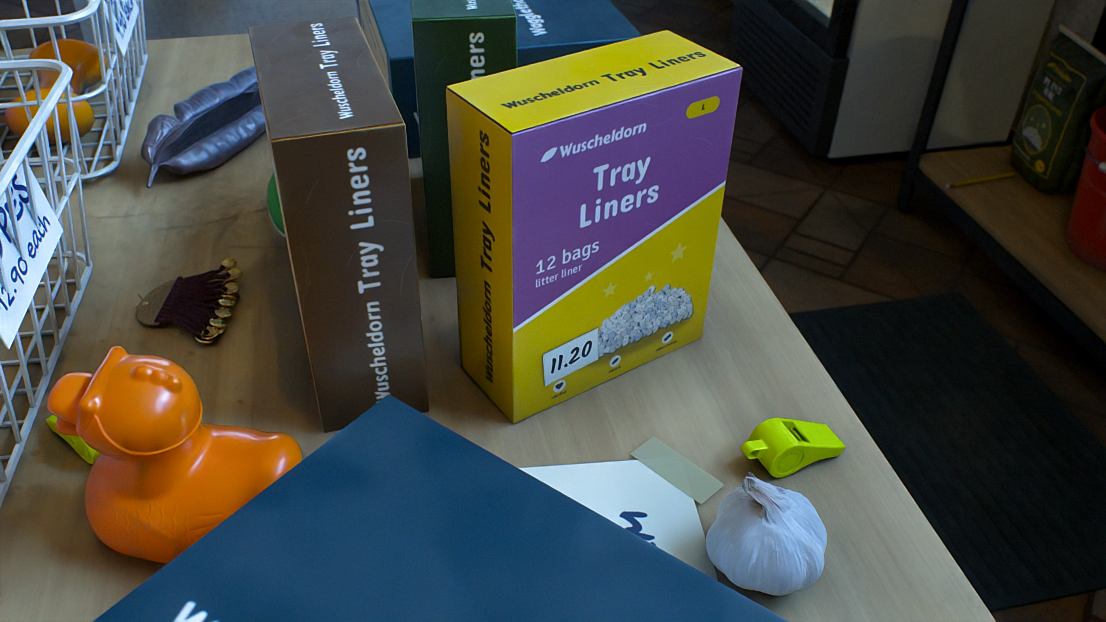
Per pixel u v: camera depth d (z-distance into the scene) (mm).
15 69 518
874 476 456
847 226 2106
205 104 693
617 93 411
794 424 459
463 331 493
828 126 2219
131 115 731
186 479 391
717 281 584
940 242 2060
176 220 629
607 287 465
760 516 381
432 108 511
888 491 448
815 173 2299
